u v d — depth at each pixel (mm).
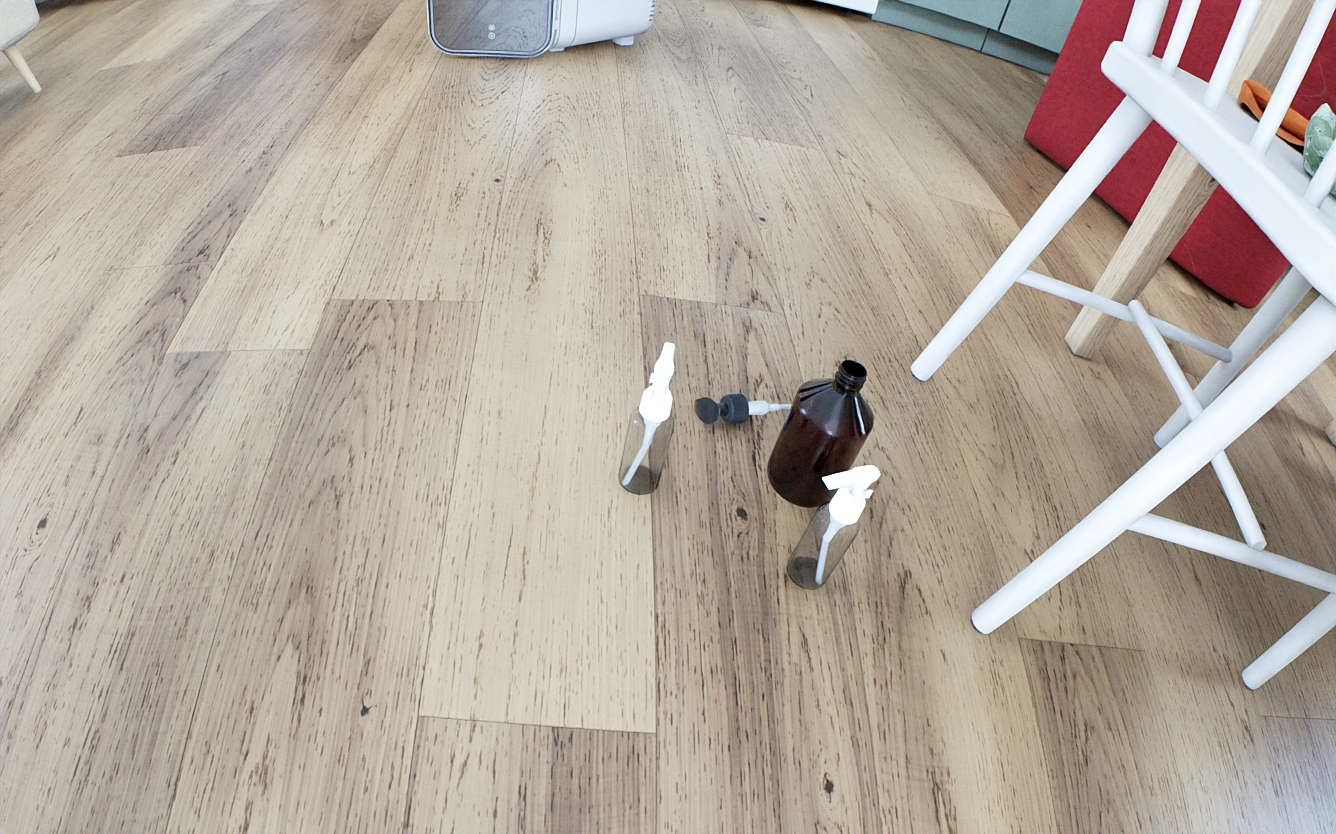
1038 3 1436
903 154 1122
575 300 823
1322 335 268
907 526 672
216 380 756
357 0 1542
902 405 757
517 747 562
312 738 562
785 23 1543
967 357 812
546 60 1256
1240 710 574
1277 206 257
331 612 616
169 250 896
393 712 574
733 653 602
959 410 760
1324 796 521
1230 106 345
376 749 559
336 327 796
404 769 552
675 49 1333
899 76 1392
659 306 822
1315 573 438
